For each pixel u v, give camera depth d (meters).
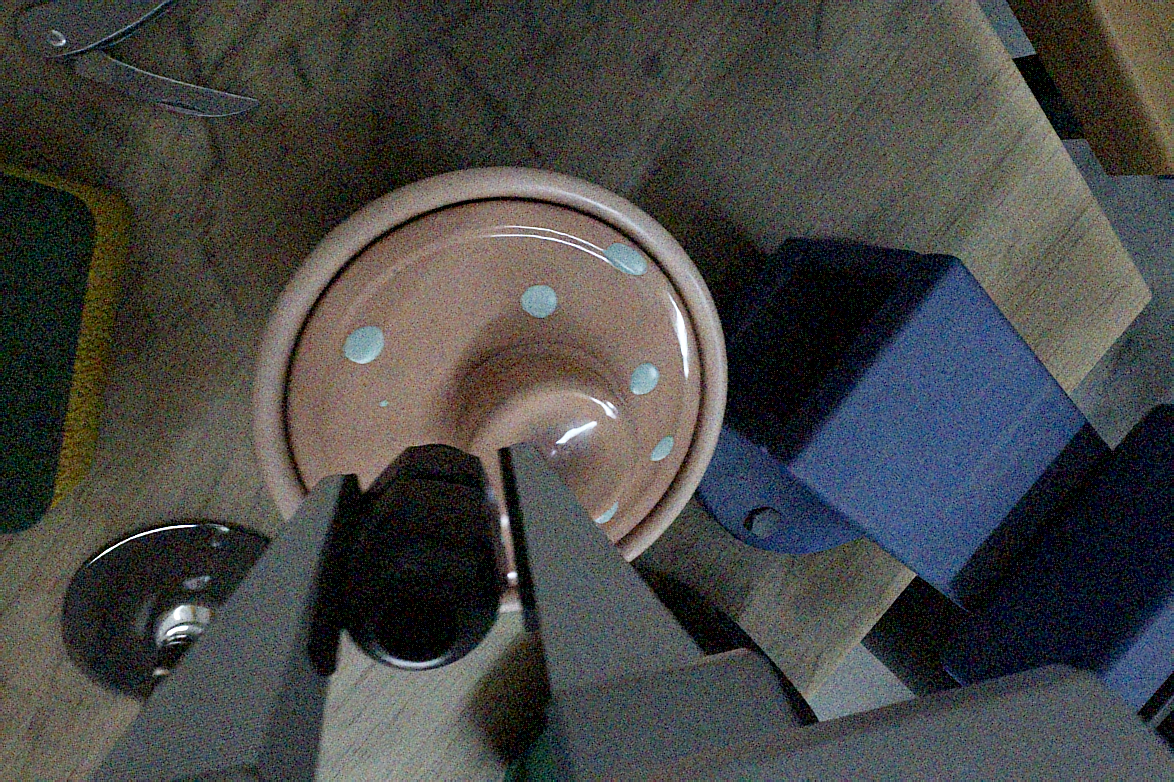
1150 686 0.168
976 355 0.160
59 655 0.204
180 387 0.190
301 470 0.133
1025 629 0.177
